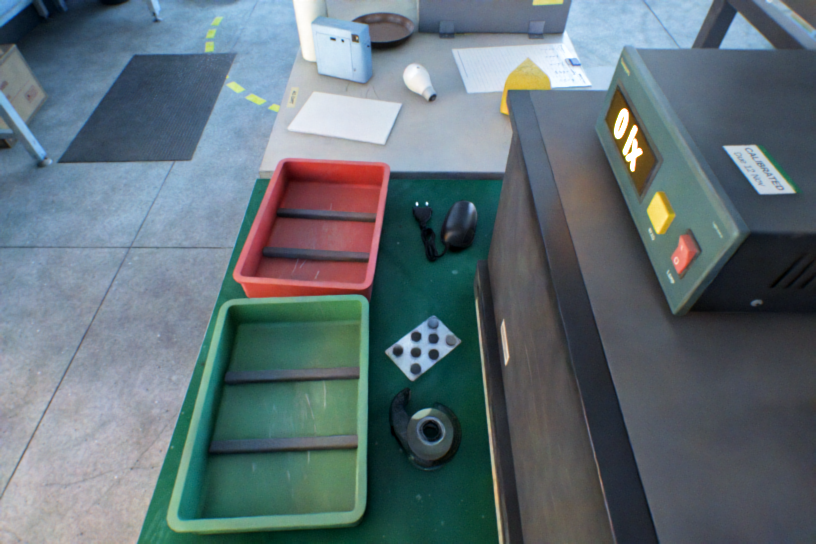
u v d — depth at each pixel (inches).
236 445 22.13
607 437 10.04
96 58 108.16
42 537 46.65
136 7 125.90
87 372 57.93
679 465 9.67
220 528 18.58
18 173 82.13
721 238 9.73
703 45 25.14
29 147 80.44
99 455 51.62
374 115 40.20
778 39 20.05
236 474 21.76
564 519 13.32
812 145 11.15
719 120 11.81
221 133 89.38
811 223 9.50
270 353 25.74
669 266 11.68
